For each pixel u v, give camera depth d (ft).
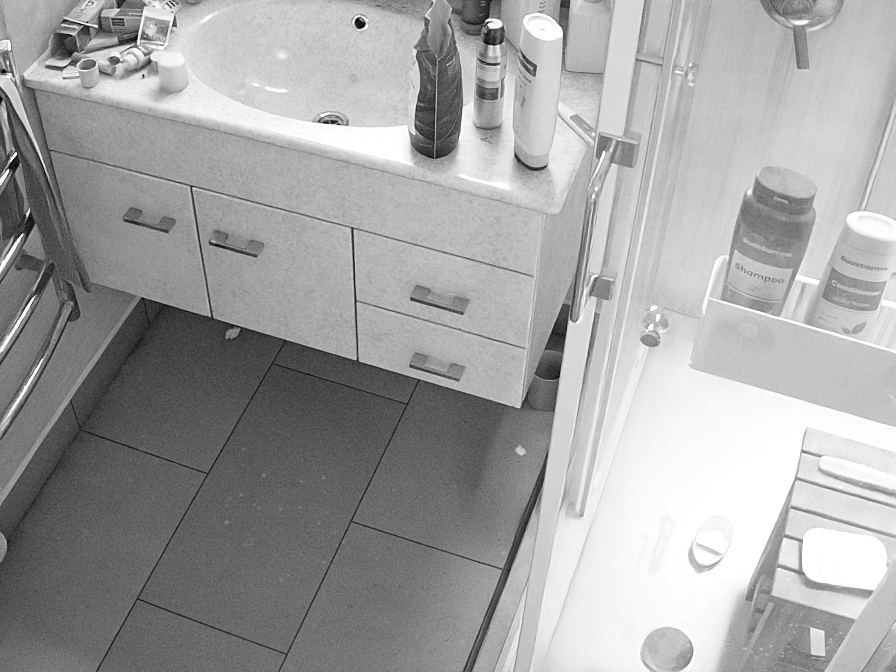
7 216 6.120
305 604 7.147
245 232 6.520
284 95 6.710
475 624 7.096
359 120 6.610
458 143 5.846
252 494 7.642
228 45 6.611
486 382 6.747
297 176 6.072
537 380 7.908
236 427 7.980
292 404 8.119
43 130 6.553
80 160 6.549
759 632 5.718
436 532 7.505
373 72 6.709
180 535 7.424
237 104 6.007
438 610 7.150
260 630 7.021
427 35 5.319
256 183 6.210
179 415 8.029
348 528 7.508
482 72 5.663
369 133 5.877
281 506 7.592
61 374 7.539
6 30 5.860
